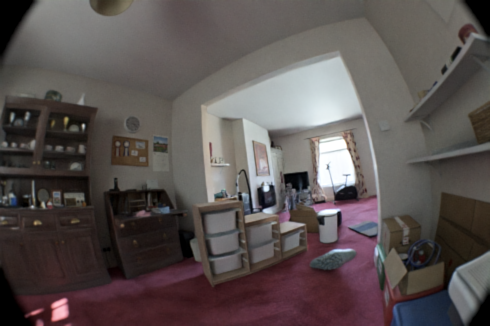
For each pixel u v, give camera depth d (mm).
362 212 2960
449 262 339
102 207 1510
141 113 2191
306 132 5785
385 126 1079
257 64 1807
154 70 1819
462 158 394
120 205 1665
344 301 779
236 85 1961
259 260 1603
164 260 1680
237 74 1962
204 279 1415
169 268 1629
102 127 1626
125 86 1927
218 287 1263
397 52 842
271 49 1708
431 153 793
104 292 832
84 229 990
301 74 2421
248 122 4346
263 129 5084
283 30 1475
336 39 1286
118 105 1842
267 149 5079
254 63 1830
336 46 1295
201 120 2267
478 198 236
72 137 1166
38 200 693
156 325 646
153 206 1939
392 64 993
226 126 4089
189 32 1347
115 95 1789
